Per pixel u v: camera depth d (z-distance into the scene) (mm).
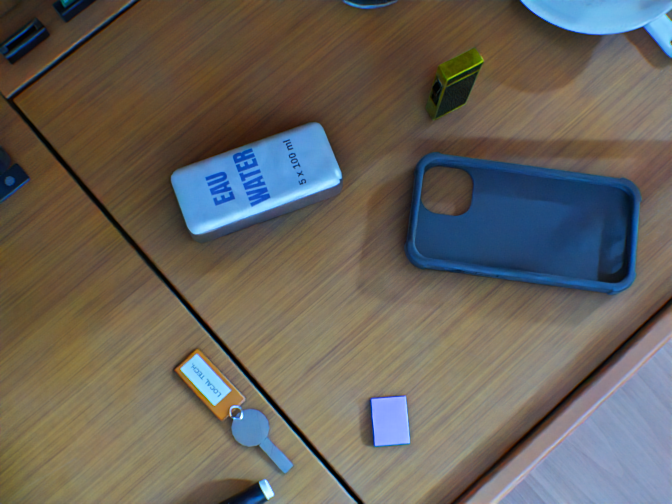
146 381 620
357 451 612
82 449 610
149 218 643
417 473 610
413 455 612
